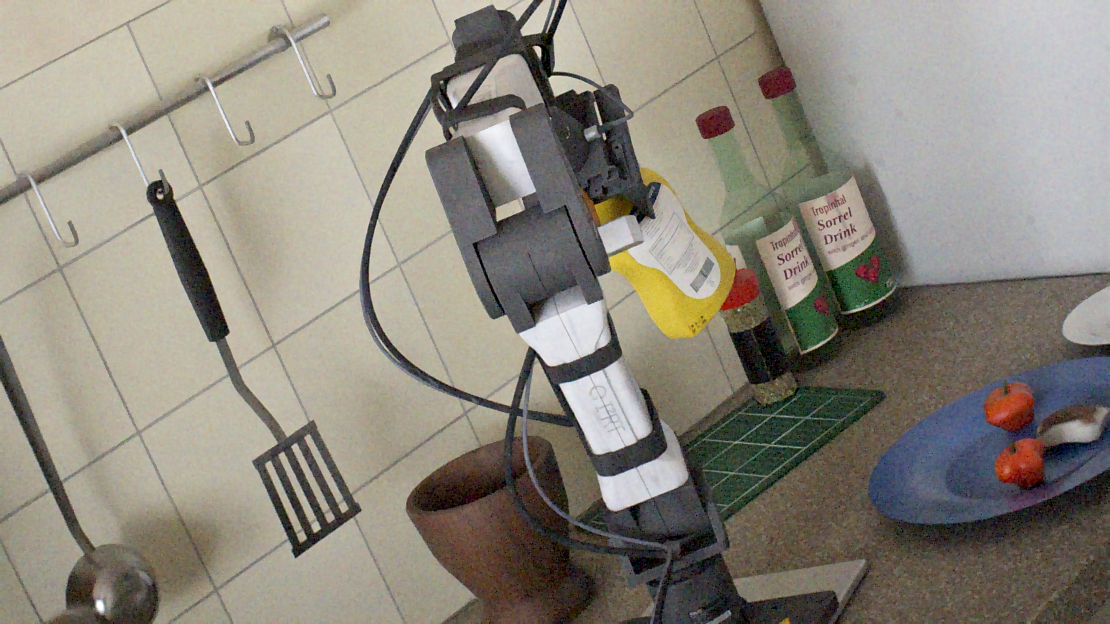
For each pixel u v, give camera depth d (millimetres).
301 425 1936
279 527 1909
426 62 2069
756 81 2331
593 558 2007
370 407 1983
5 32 1813
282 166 1957
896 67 2239
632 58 2227
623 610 1875
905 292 2331
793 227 2223
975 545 1722
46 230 1808
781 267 2210
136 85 1877
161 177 1798
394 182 2030
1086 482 1743
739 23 2326
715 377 2245
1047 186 2164
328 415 1955
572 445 2120
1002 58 2139
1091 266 2166
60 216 1817
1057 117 2121
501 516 1855
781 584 1777
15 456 1764
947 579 1688
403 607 1978
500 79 1719
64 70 1836
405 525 1990
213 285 1899
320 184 1980
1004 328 2122
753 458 2071
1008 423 1863
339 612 1935
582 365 1611
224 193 1917
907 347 2182
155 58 1891
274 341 1930
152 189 1807
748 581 1807
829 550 1823
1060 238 2179
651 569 1700
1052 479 1759
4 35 1812
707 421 2216
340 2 2017
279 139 1959
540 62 1832
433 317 2038
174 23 1907
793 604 1711
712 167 2277
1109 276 2134
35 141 1811
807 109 2350
